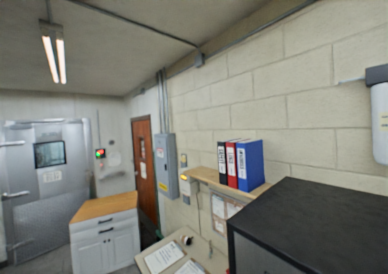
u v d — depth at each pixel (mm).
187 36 1211
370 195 605
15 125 2192
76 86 2358
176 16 979
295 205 571
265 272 418
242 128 1112
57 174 2502
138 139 2799
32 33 1052
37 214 2342
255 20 984
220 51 1205
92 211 2076
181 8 915
